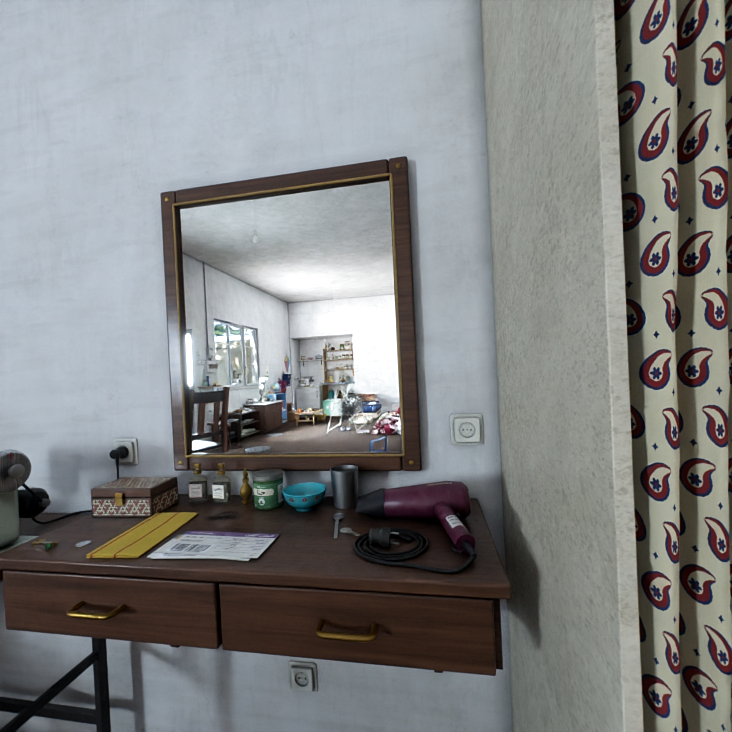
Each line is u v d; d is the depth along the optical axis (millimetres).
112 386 1155
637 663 359
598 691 417
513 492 815
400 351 968
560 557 525
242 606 655
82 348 1172
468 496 802
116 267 1145
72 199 1170
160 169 1113
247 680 1090
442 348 975
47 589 728
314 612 631
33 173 1194
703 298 354
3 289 1223
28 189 1199
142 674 1152
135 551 734
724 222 333
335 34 1012
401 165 959
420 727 1001
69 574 720
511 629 909
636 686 360
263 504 944
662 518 360
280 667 1070
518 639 833
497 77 787
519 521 770
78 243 1168
